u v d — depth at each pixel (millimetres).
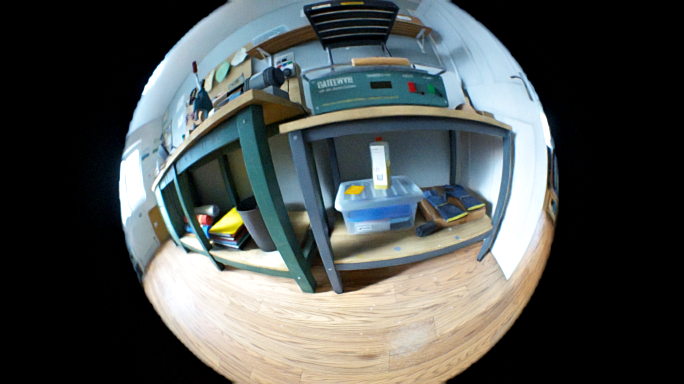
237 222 816
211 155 999
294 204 1198
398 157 983
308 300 623
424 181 1023
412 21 353
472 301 329
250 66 750
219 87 810
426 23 387
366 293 626
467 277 482
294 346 351
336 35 511
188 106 843
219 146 428
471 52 245
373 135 948
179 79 512
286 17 523
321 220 483
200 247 755
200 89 389
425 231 547
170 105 810
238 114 367
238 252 730
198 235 659
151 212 822
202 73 713
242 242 776
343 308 562
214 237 753
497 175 499
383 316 479
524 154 215
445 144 897
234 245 731
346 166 1045
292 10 467
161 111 671
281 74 507
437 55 594
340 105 384
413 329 362
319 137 392
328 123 376
